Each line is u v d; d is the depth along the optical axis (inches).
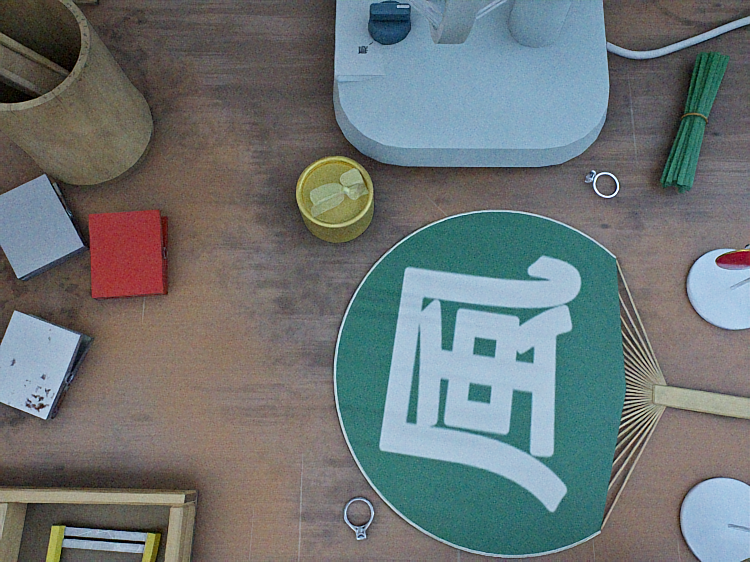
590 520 17.05
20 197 18.84
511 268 18.84
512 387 17.96
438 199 19.55
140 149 19.46
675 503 17.29
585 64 19.10
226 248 19.20
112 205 19.57
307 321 18.62
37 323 17.84
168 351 18.42
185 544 16.36
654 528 17.14
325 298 18.79
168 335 18.54
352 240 19.24
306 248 19.18
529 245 19.02
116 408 18.03
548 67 18.86
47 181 18.94
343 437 17.78
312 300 18.78
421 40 19.06
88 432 17.87
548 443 17.57
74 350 17.72
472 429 17.69
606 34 20.96
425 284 18.76
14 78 16.48
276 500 17.37
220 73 20.70
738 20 20.74
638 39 20.90
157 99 20.48
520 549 16.89
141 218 18.63
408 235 19.15
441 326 18.43
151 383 18.20
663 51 20.51
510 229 19.15
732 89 20.41
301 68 20.73
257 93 20.51
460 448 17.56
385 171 19.80
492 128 18.62
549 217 19.38
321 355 18.36
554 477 17.34
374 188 19.66
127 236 18.60
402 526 17.18
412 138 18.63
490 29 19.14
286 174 19.80
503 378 18.03
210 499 17.39
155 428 17.88
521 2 17.83
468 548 16.92
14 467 17.65
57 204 18.91
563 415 17.75
